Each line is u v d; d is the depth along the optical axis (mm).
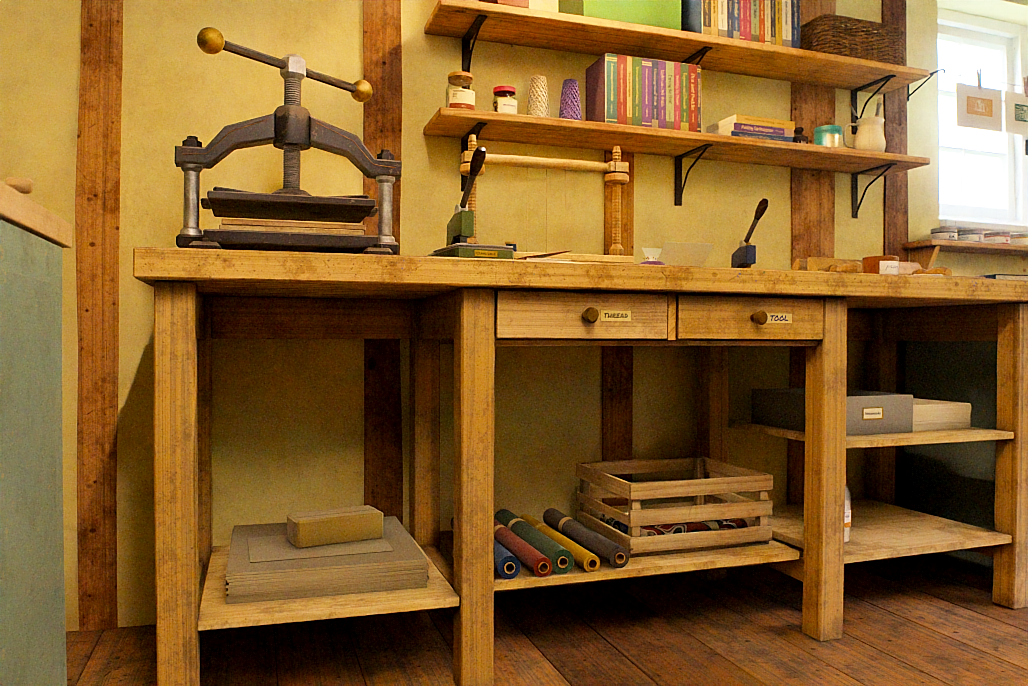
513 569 1711
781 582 2324
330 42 2075
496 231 2222
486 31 2129
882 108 2646
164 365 1403
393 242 1766
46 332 1077
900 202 2661
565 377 2290
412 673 1684
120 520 1924
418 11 2148
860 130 2483
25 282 976
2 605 877
